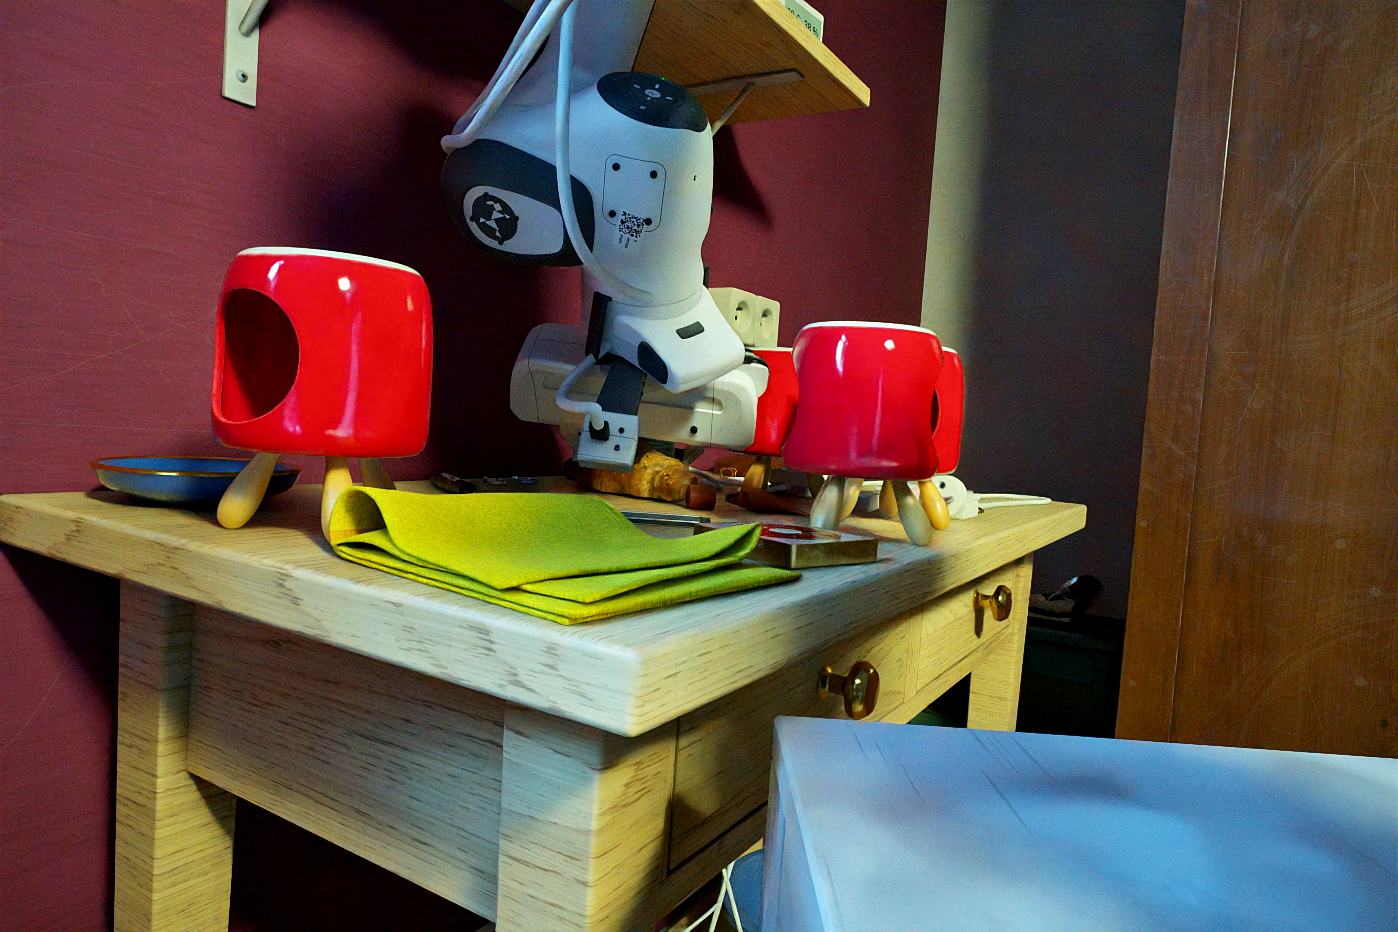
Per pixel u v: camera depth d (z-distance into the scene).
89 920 0.564
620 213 0.562
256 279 0.392
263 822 0.663
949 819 0.252
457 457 0.795
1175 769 0.303
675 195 0.556
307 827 0.451
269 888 0.672
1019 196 1.752
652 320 0.615
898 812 0.254
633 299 0.604
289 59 0.629
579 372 0.615
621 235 0.572
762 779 0.471
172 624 0.497
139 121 0.549
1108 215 1.668
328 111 0.658
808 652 0.376
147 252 0.560
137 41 0.544
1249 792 0.287
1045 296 1.727
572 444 0.751
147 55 0.550
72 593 0.540
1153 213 1.628
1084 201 1.690
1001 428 1.772
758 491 0.690
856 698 0.504
